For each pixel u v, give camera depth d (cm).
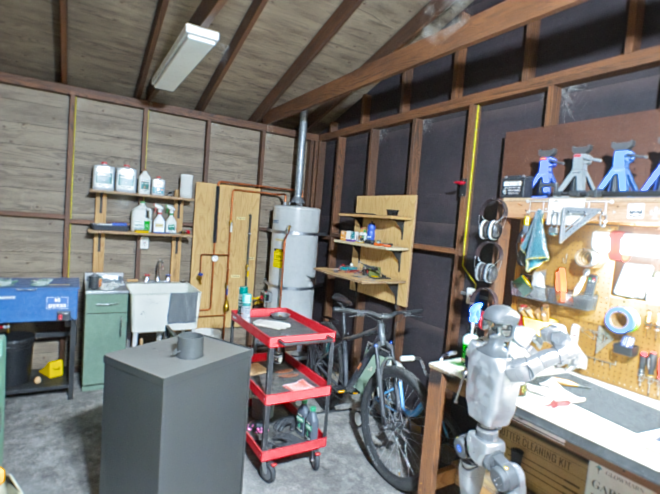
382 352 397.3
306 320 299.8
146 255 423.9
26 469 246.5
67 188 375.9
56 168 377.6
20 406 320.3
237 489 223.8
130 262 416.8
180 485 188.6
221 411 207.1
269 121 456.0
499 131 297.3
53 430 291.1
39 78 385.6
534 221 217.8
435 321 343.2
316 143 501.4
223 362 204.0
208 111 466.0
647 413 176.8
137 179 412.9
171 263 428.7
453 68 336.1
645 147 211.6
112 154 399.6
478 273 242.2
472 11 321.5
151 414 179.1
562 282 224.8
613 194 195.4
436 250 333.3
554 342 160.2
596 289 217.6
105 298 350.2
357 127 433.4
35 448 268.2
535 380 207.5
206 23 226.5
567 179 225.2
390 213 349.0
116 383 191.4
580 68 241.4
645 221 181.0
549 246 240.2
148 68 360.3
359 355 428.4
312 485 254.7
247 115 480.9
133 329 359.7
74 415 314.0
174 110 416.2
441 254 340.2
